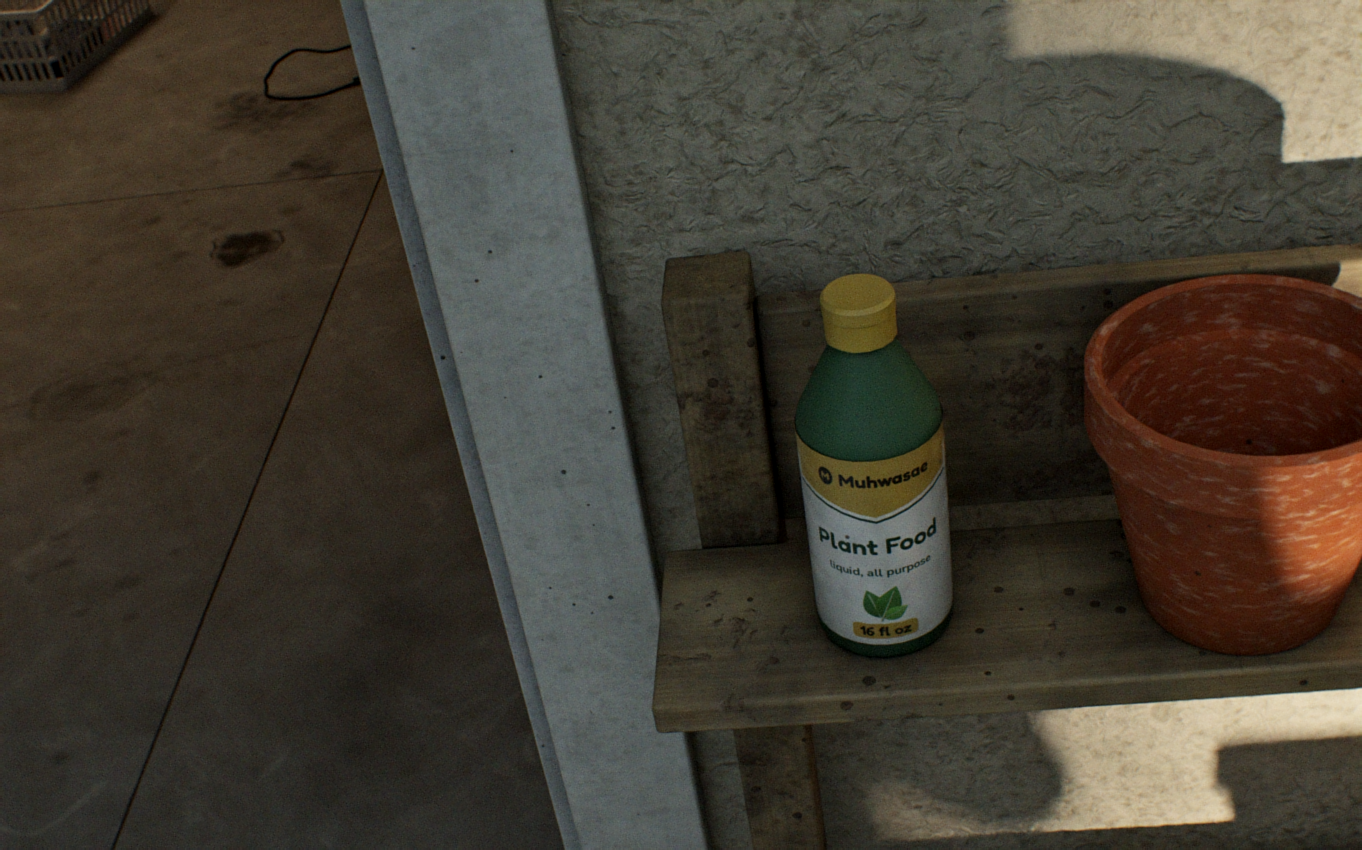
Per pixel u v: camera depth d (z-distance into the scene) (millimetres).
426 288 962
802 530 1050
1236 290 844
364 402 3504
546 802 2558
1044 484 938
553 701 1119
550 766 1191
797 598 910
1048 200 907
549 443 993
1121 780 1168
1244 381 863
